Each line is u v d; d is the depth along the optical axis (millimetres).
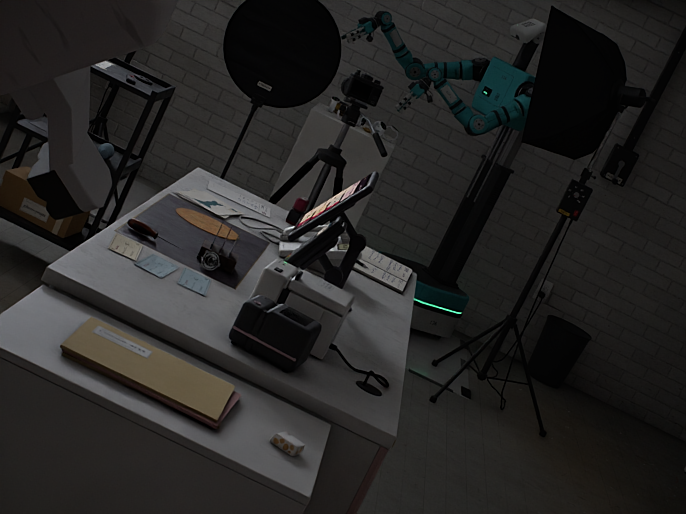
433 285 7169
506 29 7480
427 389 6344
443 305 7192
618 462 6691
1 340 2410
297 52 6996
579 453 6517
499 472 5671
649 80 7474
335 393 2894
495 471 5659
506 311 7734
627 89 6178
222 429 2497
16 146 7067
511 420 6510
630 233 7616
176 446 2387
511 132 7198
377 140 5424
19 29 366
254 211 4229
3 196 5326
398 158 7634
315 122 6699
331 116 6757
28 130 5206
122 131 7712
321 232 3280
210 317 2991
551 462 6158
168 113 7678
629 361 7734
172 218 3666
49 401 2389
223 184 4396
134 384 2472
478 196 7259
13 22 365
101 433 2393
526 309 7724
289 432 2643
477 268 7705
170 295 3007
